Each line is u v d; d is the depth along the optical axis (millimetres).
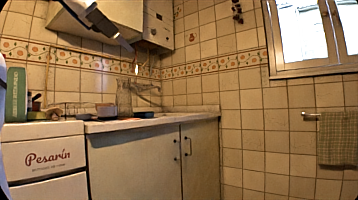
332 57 910
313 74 921
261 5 1130
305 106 967
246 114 1176
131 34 1085
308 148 948
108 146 581
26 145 384
